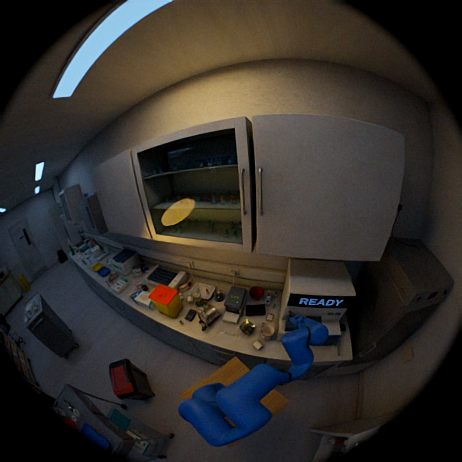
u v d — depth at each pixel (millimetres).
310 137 430
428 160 313
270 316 966
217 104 736
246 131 498
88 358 979
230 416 150
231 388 216
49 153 793
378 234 464
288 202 567
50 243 2863
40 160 756
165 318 1005
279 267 1111
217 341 833
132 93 673
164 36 246
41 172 1071
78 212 1753
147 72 495
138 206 869
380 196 404
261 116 453
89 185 1582
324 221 544
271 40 326
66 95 277
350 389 593
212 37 316
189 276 1458
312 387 819
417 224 529
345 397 534
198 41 334
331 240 565
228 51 440
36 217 2271
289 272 825
